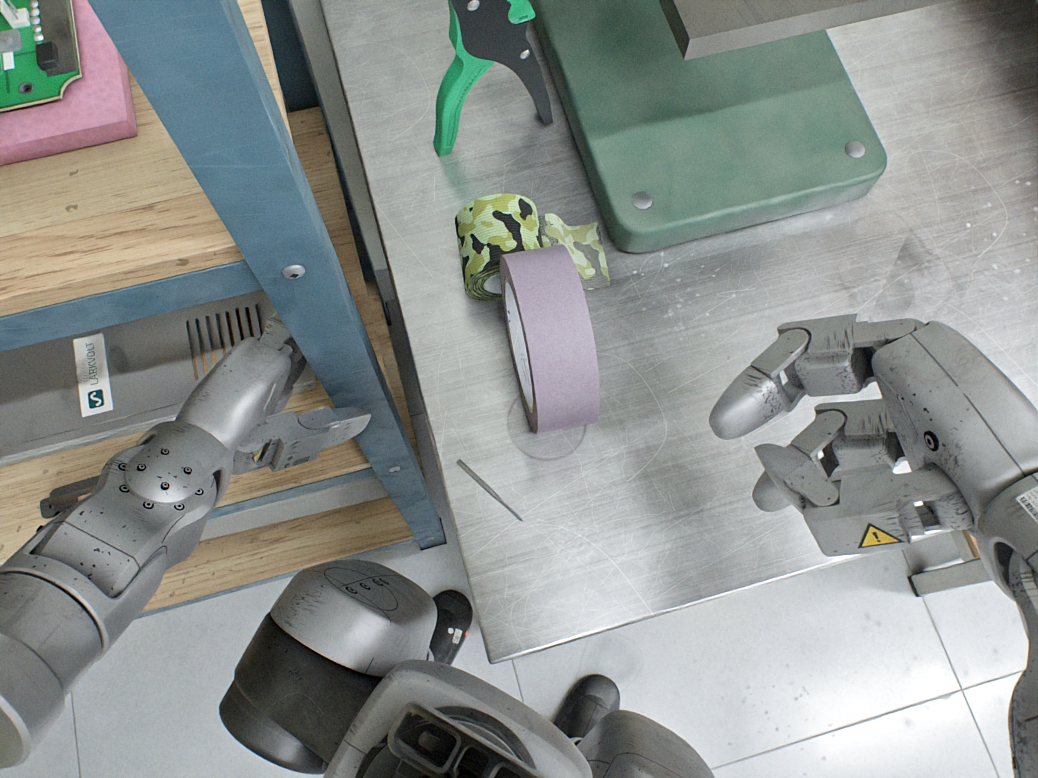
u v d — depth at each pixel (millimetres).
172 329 752
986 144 619
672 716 1161
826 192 573
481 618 503
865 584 1224
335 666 503
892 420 360
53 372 737
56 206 385
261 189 344
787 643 1195
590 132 581
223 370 486
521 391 539
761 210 571
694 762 555
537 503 526
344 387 567
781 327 385
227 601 1202
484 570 512
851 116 589
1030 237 594
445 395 548
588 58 602
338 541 1133
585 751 598
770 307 573
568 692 1169
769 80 598
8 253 377
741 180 570
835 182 571
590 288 574
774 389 371
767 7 423
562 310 451
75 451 758
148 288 393
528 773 378
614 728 574
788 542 520
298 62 821
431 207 594
